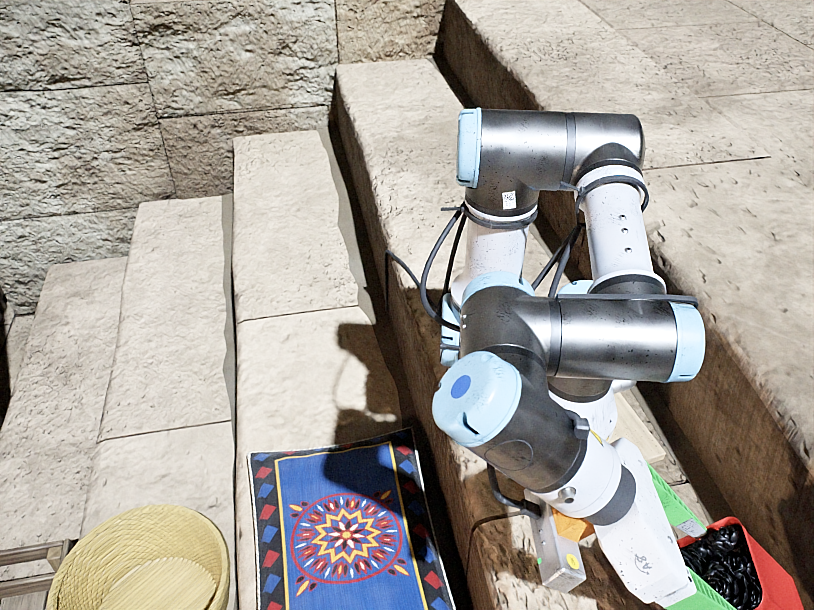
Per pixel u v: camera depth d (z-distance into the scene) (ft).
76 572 3.425
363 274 4.794
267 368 4.106
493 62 4.885
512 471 1.496
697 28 5.178
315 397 3.932
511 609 2.398
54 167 6.249
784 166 3.573
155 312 5.407
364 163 4.927
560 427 1.489
